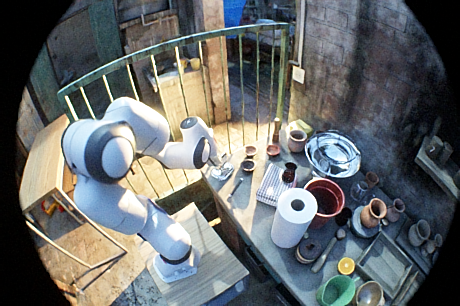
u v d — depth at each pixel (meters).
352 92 0.821
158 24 2.092
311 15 0.781
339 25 0.689
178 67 0.751
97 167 0.255
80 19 3.219
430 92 0.454
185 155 0.647
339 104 0.926
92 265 1.272
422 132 0.553
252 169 0.949
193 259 0.729
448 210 0.477
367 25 0.568
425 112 0.510
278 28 0.869
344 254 0.651
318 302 0.522
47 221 1.537
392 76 0.593
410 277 0.478
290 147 1.025
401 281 0.468
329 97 0.963
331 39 0.771
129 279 1.268
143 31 2.038
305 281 0.598
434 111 0.467
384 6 0.446
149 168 2.152
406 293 0.436
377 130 0.779
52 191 0.742
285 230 0.595
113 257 1.370
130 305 1.095
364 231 0.651
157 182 2.011
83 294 1.049
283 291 1.229
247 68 4.006
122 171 0.298
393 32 0.483
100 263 1.304
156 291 1.224
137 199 0.430
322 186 0.749
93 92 4.021
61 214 1.645
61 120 1.262
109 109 0.354
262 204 0.849
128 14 1.832
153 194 1.904
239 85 3.428
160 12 1.963
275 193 0.805
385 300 0.457
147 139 0.417
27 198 0.669
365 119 0.820
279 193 0.804
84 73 4.348
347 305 0.495
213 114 2.552
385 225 0.676
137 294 1.181
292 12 7.119
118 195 0.359
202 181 1.274
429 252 0.483
